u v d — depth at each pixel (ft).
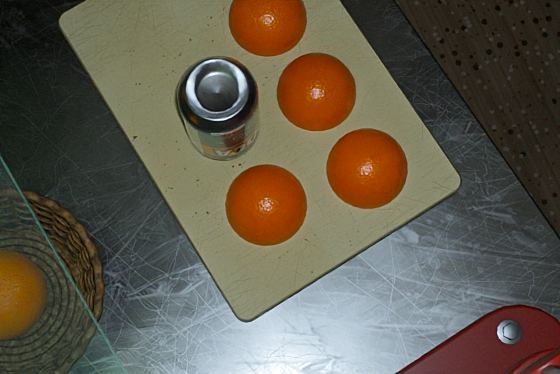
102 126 2.865
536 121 5.951
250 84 2.444
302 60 2.754
